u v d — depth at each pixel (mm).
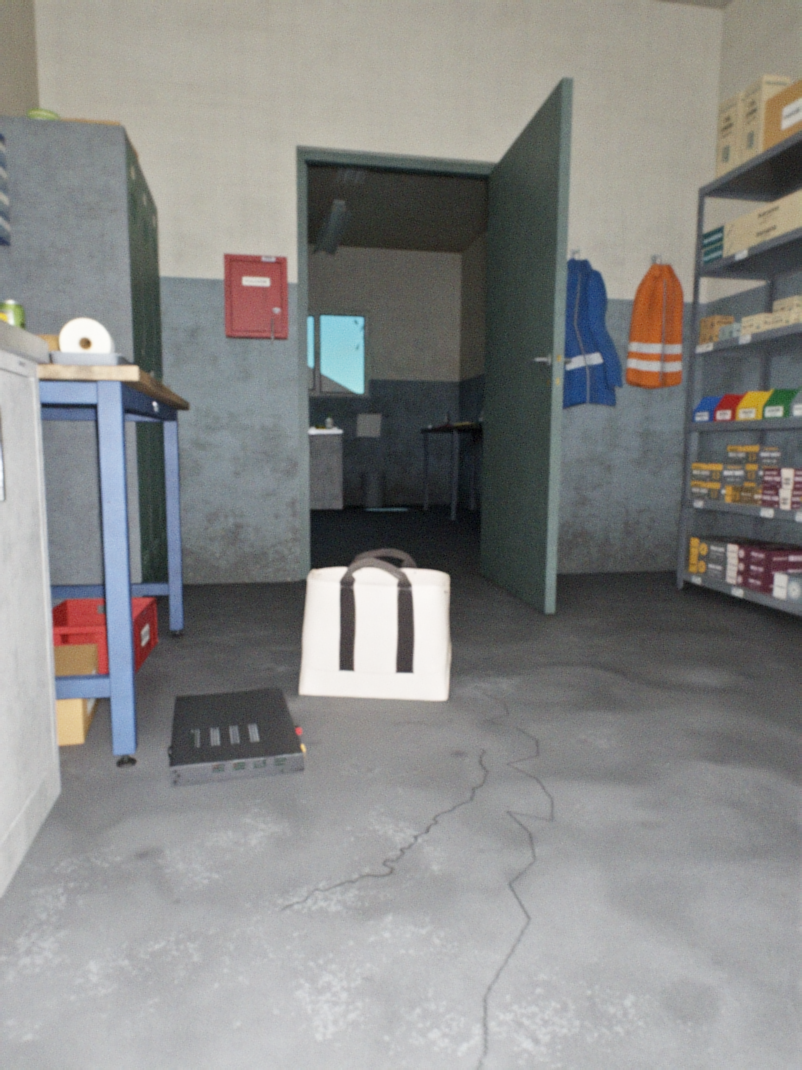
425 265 8612
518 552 3350
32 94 3181
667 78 3824
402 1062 824
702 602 3316
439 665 2005
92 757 1624
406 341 8680
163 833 1308
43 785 1348
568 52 3709
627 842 1288
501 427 3582
